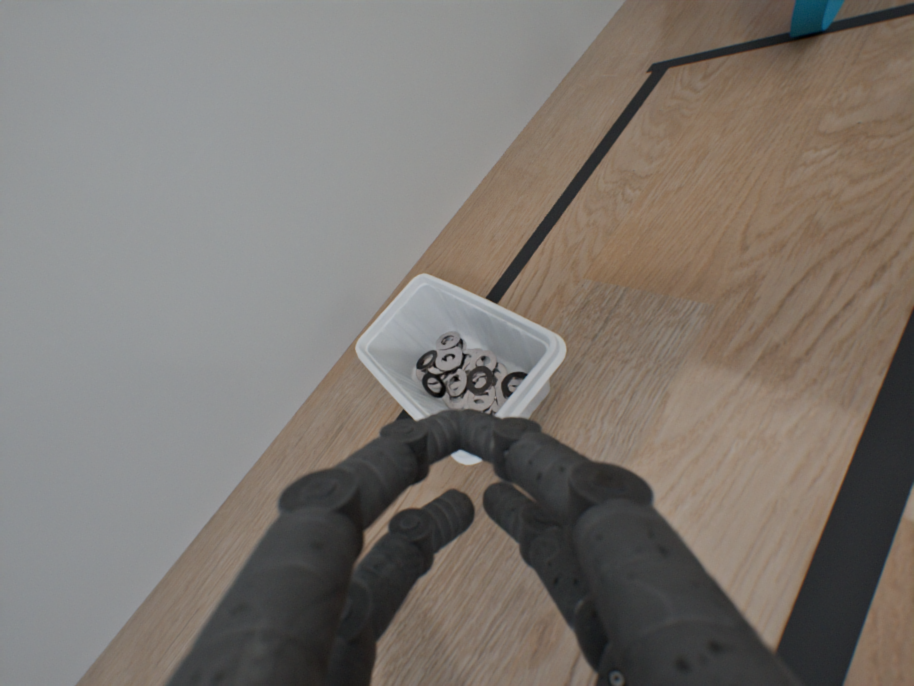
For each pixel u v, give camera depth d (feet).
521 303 1.118
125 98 0.781
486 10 1.339
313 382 1.420
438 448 0.338
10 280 0.764
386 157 1.274
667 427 0.728
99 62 0.738
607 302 0.961
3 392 0.820
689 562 0.168
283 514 0.211
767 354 0.710
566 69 1.797
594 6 1.767
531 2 1.477
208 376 1.125
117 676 1.128
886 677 0.457
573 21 1.701
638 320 0.887
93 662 1.218
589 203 1.209
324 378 1.442
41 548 0.987
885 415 0.582
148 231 0.891
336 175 1.171
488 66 1.444
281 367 1.294
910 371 0.595
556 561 0.309
